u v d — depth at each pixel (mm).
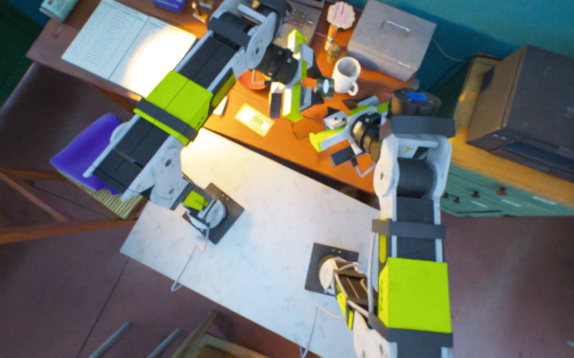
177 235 715
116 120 1094
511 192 894
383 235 288
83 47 844
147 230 717
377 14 789
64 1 843
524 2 703
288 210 731
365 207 734
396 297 258
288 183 746
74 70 840
